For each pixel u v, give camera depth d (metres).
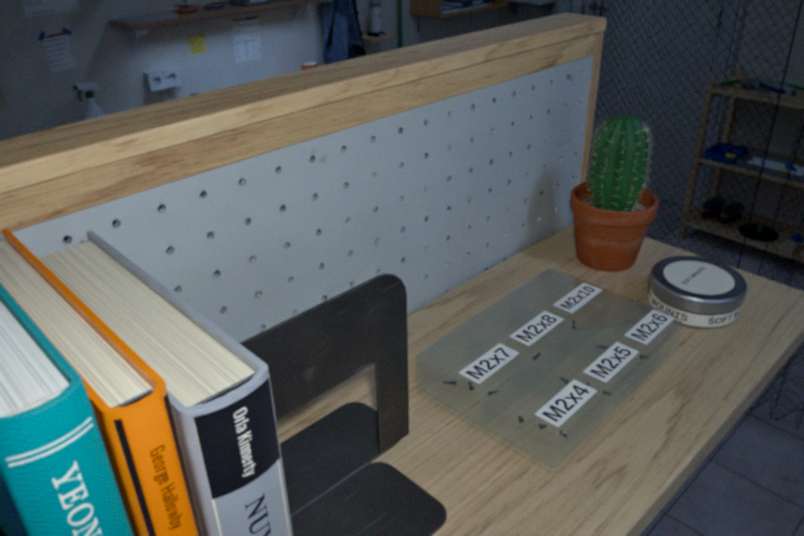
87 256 0.276
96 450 0.170
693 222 3.516
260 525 0.220
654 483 0.374
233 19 3.106
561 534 0.347
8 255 0.252
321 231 0.442
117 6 2.729
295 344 0.317
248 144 0.379
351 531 0.350
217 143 0.366
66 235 0.326
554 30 0.540
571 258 0.602
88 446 0.166
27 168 0.300
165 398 0.178
